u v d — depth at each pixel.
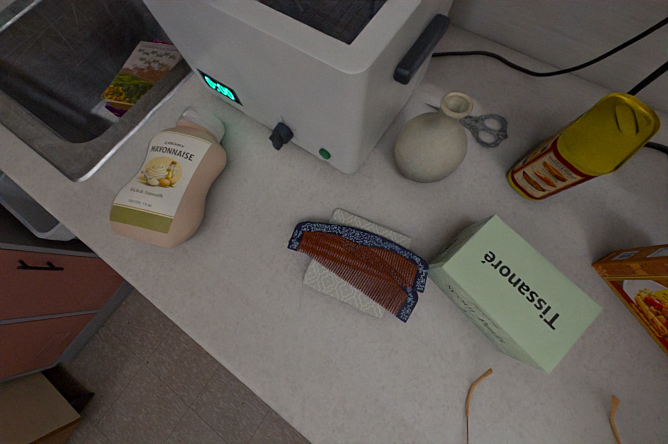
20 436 0.795
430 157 0.243
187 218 0.256
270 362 0.257
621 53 0.296
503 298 0.209
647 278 0.226
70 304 0.924
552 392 0.239
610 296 0.261
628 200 0.289
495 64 0.352
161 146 0.269
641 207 0.286
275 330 0.266
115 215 0.244
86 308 0.995
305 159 0.322
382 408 0.242
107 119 0.564
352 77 0.156
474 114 0.330
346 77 0.157
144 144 0.340
